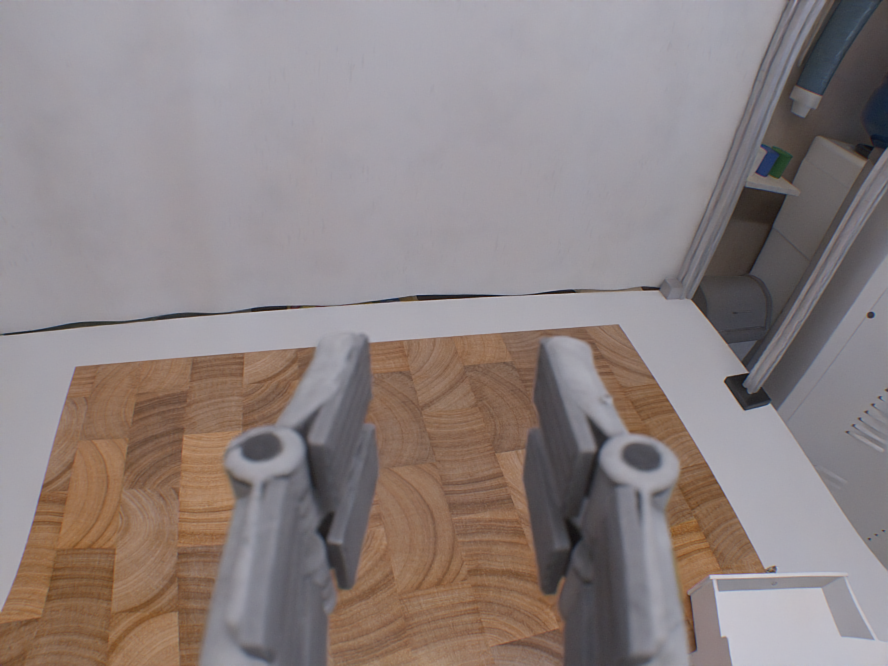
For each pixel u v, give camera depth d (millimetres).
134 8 375
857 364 688
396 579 433
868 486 768
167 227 556
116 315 614
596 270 782
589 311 764
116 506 431
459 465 533
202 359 591
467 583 438
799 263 1318
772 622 403
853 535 503
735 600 421
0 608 337
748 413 646
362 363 126
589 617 92
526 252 715
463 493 509
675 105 594
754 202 1393
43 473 437
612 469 88
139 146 476
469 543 469
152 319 782
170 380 560
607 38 512
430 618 409
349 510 118
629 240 749
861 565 472
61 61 383
